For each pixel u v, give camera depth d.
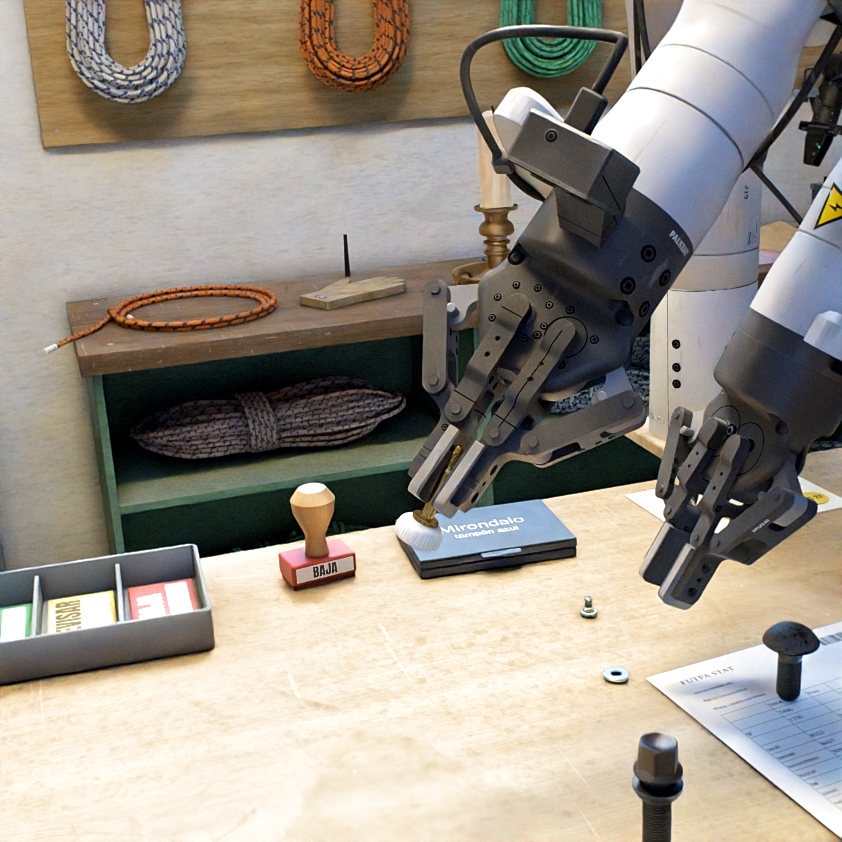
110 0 2.430
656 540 0.733
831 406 0.665
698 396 1.066
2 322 2.563
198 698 0.742
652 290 0.575
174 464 2.483
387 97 2.660
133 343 2.214
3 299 2.550
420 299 2.443
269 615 0.841
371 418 2.515
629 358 0.585
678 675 0.739
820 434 0.672
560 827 0.610
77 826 0.629
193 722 0.717
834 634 0.777
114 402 2.651
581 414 0.566
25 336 2.585
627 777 0.647
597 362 0.573
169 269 2.639
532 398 0.572
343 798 0.641
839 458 1.072
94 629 0.772
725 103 0.572
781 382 0.660
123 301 2.456
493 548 0.891
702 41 0.578
